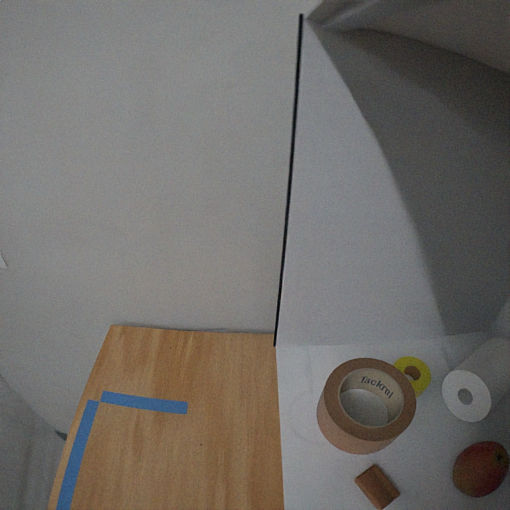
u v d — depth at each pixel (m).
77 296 0.422
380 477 0.234
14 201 0.324
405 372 0.360
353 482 0.242
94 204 0.334
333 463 0.263
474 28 0.109
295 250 0.316
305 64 0.214
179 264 0.387
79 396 0.635
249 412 0.325
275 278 0.403
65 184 0.316
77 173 0.310
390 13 0.112
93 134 0.285
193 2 0.216
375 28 0.187
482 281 0.353
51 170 0.304
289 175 0.275
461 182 0.271
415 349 0.399
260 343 0.419
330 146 0.254
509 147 0.244
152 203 0.337
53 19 0.203
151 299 0.423
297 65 0.218
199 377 0.364
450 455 0.251
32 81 0.240
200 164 0.313
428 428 0.288
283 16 0.228
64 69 0.239
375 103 0.231
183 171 0.317
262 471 0.261
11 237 0.356
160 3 0.213
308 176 0.270
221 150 0.305
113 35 0.227
